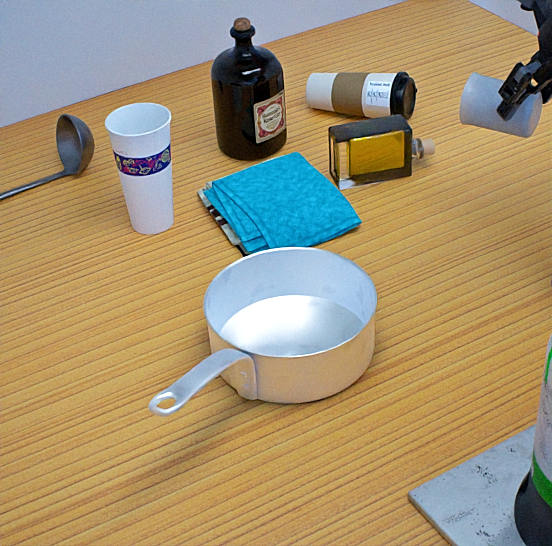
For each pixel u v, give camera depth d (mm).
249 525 1086
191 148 1692
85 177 1643
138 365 1291
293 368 1184
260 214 1463
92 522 1100
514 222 1479
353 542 1060
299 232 1454
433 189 1557
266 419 1206
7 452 1187
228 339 1311
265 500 1111
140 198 1468
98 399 1248
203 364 1128
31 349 1327
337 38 1981
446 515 1065
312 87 1729
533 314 1321
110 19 1793
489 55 1891
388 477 1125
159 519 1099
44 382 1277
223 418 1211
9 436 1207
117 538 1081
